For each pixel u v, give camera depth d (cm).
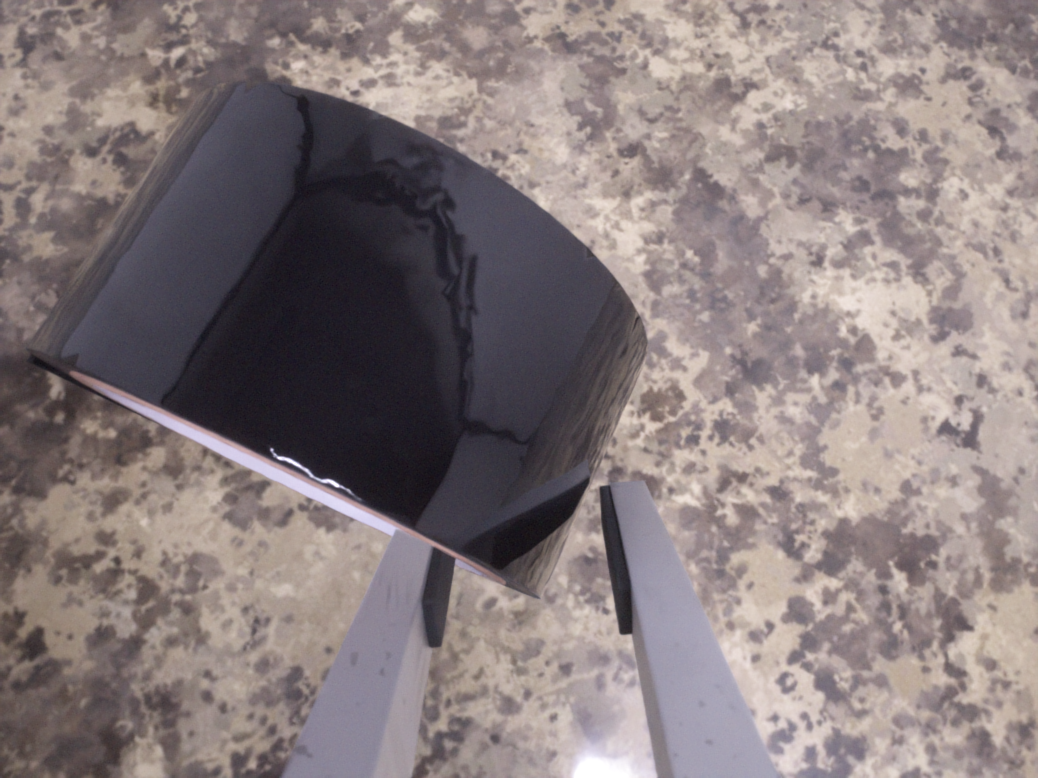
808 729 18.2
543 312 11.0
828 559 19.2
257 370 9.4
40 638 17.5
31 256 19.8
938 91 23.1
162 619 17.8
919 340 20.9
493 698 17.9
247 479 18.8
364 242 10.0
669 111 22.2
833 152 22.3
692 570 18.9
